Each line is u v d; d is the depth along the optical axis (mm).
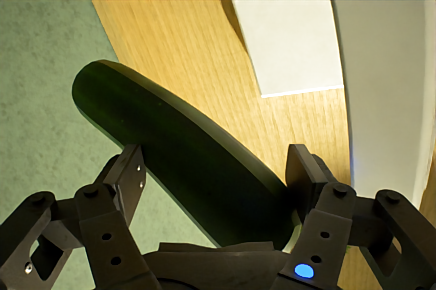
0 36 157
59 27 203
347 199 87
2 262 57
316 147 327
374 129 99
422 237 68
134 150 121
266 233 110
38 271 77
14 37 167
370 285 476
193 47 298
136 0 266
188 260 66
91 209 81
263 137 342
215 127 136
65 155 205
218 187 118
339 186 91
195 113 138
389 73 83
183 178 123
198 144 125
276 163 361
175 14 280
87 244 61
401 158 97
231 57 292
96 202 84
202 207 119
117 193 98
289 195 123
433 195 311
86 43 230
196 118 135
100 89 134
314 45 229
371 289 484
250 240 110
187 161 123
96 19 241
